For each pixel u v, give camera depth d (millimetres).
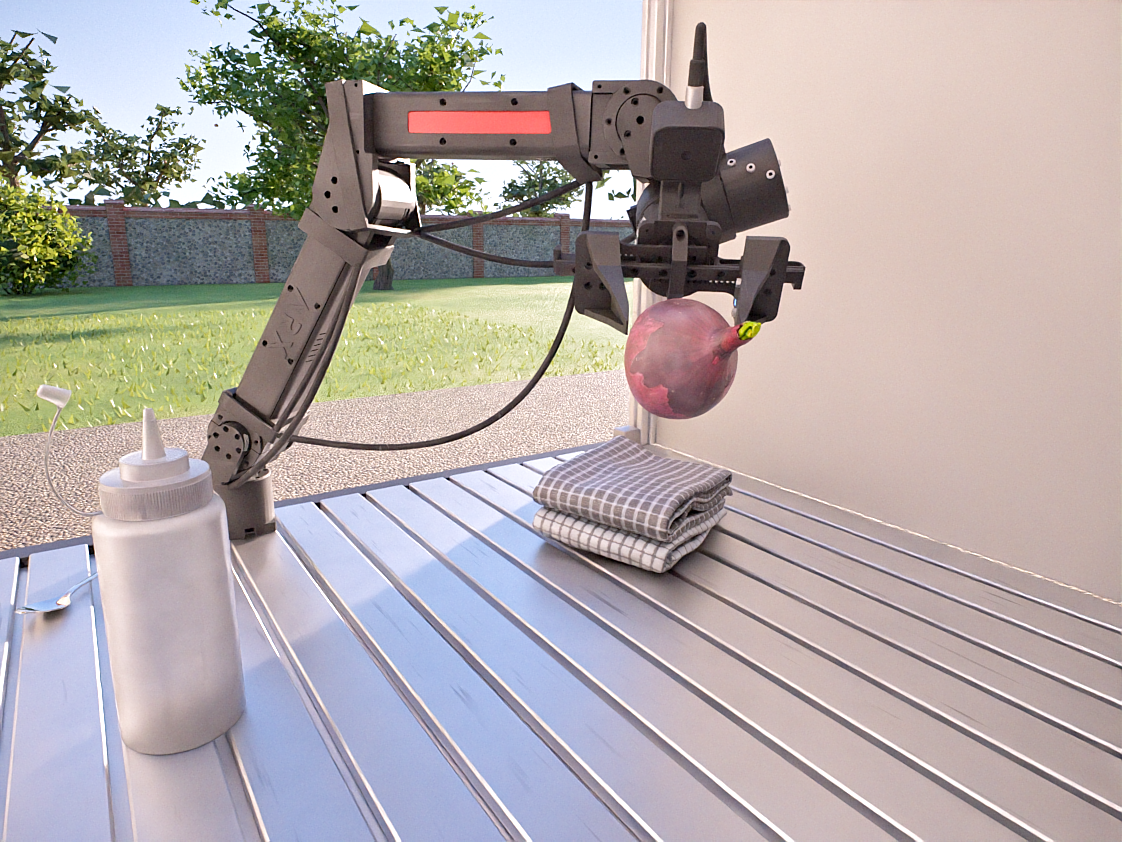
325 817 375
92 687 483
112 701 488
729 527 761
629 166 548
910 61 697
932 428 722
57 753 421
